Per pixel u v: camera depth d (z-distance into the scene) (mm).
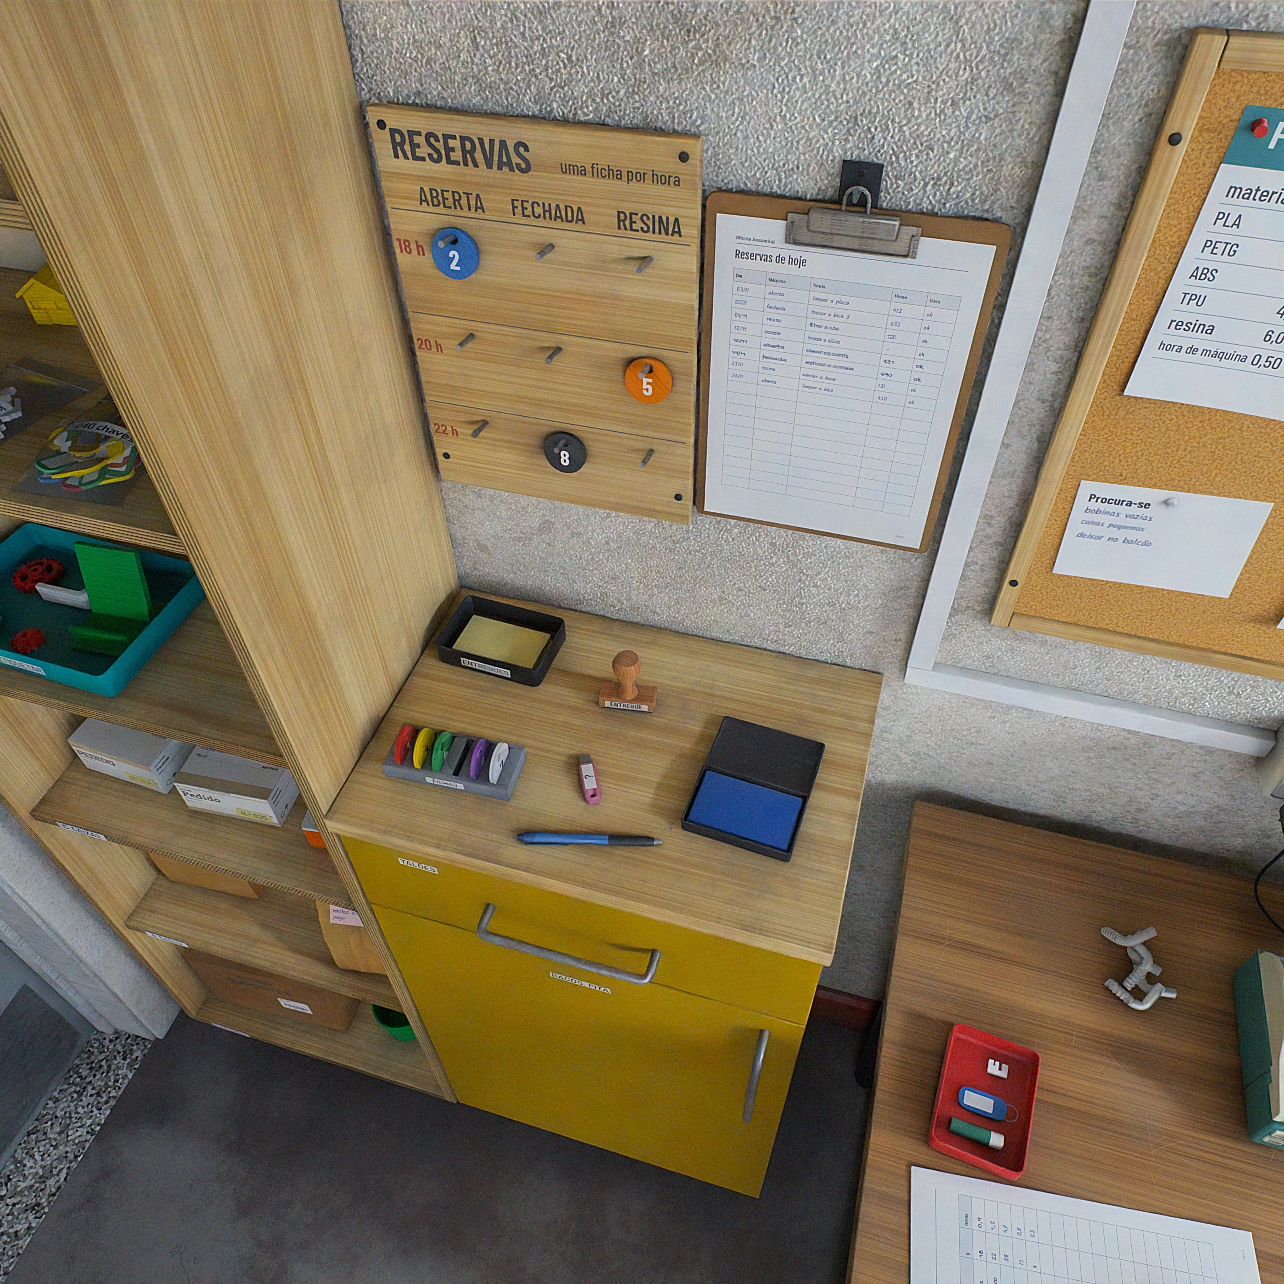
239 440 741
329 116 766
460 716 1069
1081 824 1192
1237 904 1104
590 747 1039
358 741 1026
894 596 1020
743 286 807
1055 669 1027
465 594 1195
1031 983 1046
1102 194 697
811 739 1042
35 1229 1558
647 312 840
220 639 1054
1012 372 793
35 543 1151
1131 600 922
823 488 928
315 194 769
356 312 858
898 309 783
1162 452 808
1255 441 779
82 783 1283
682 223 775
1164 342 742
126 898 1470
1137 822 1161
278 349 764
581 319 864
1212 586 882
